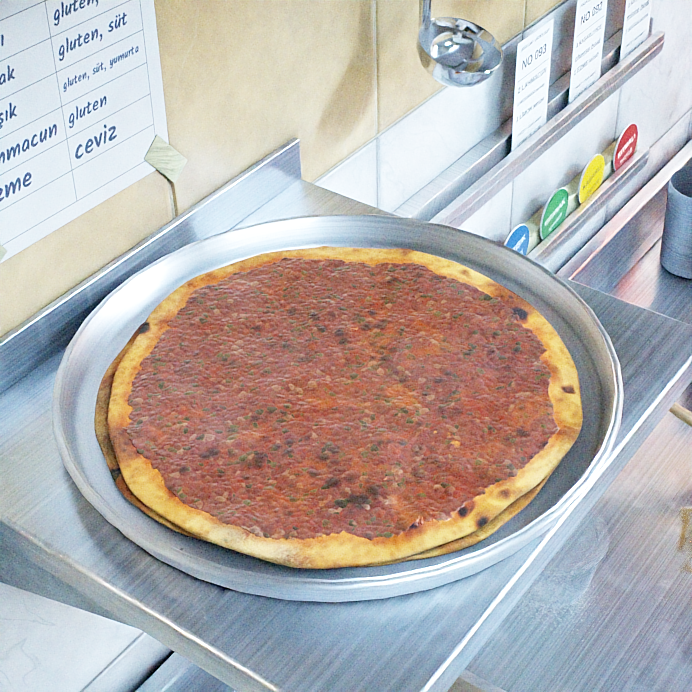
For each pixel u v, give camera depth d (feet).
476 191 3.361
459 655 1.815
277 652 1.812
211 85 2.464
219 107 2.509
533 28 3.511
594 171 4.072
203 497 2.002
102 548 1.974
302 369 2.234
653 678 3.284
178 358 2.264
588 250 4.323
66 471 2.108
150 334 2.319
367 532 1.938
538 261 3.889
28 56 2.053
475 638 1.847
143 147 2.362
